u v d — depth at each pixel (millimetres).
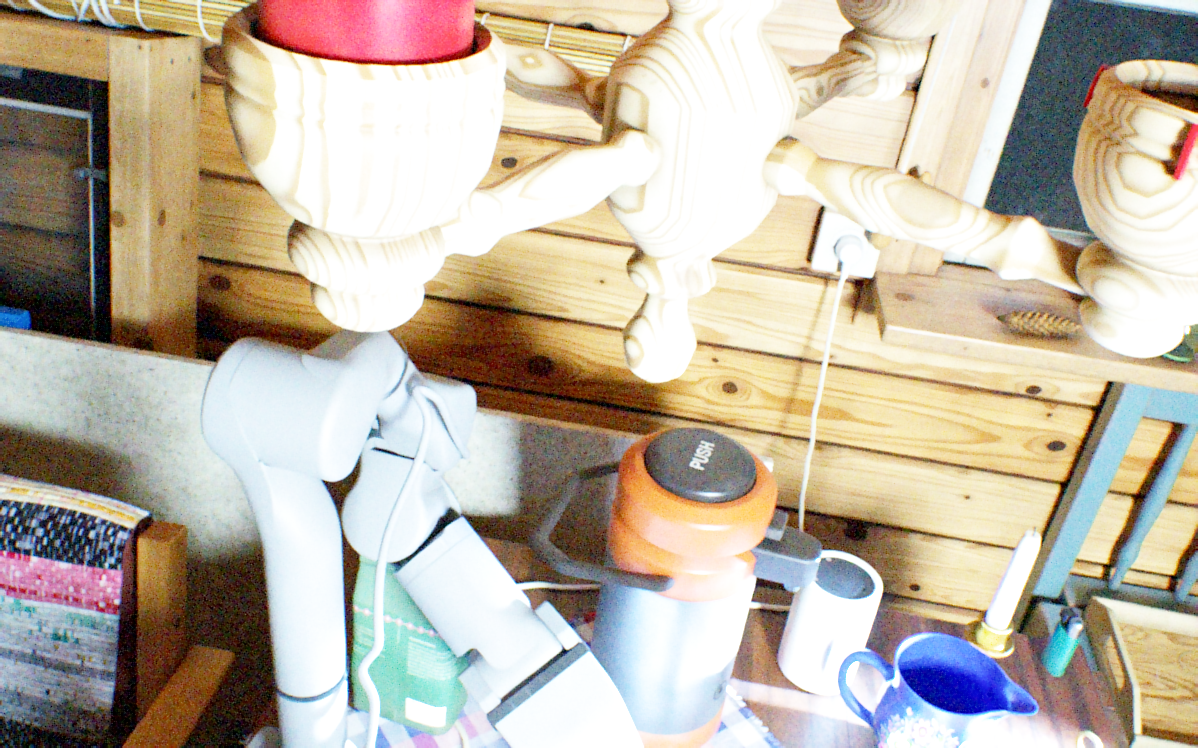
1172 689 1536
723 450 896
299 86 309
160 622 1085
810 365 1626
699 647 913
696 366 1646
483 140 341
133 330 1464
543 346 1662
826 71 616
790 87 509
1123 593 1710
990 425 1635
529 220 434
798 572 886
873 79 677
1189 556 1711
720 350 1632
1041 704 1099
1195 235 381
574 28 1409
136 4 1374
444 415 723
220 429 568
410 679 943
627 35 1405
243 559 1374
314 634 668
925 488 1707
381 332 646
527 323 1644
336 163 320
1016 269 453
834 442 1705
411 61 319
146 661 1101
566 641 779
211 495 1346
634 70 500
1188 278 412
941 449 1667
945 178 1451
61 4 1393
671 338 580
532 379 1696
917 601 1836
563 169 446
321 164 320
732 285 1568
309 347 1717
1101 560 1736
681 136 491
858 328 1579
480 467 1294
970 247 462
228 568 1382
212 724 1474
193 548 1376
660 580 864
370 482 786
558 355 1667
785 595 1188
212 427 569
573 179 447
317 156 319
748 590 914
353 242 358
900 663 987
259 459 580
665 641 907
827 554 1075
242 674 1439
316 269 359
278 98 314
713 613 895
